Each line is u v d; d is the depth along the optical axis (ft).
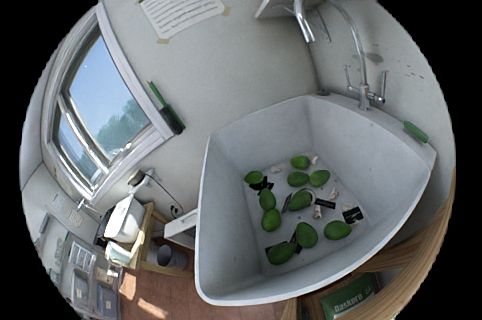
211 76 1.360
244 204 1.695
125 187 2.365
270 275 0.982
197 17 0.717
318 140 1.694
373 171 0.735
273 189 1.827
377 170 0.676
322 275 0.305
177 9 0.533
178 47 0.993
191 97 1.504
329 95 1.193
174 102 1.499
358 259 0.223
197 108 1.623
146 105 1.389
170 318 1.424
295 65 1.311
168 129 1.687
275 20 0.819
